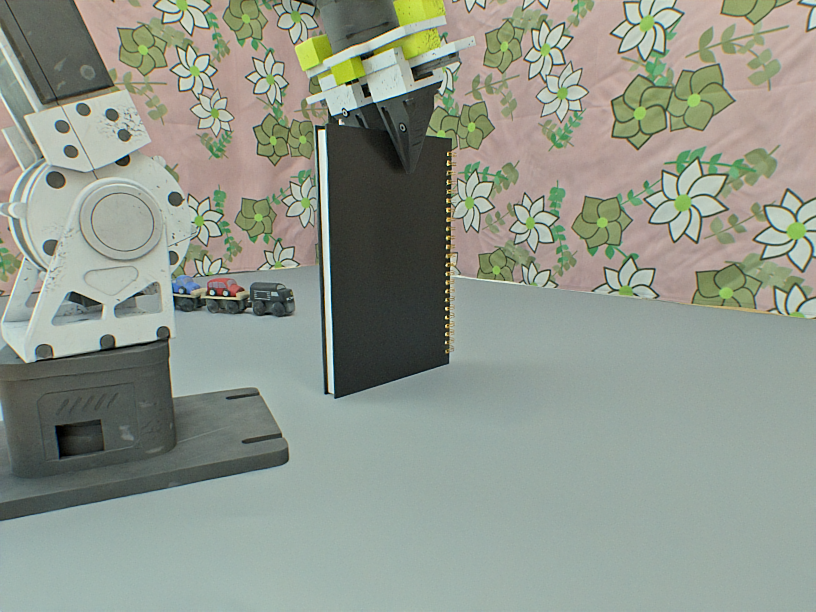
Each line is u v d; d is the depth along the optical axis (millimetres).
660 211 879
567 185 974
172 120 1106
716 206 819
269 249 1302
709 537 263
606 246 949
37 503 282
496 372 517
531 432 382
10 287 955
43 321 284
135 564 244
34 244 286
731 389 469
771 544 257
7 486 290
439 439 371
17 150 322
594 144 933
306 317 764
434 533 266
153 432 321
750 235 808
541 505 290
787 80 746
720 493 302
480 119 1090
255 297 771
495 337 650
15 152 322
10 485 291
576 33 927
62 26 273
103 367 301
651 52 855
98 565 243
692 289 859
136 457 318
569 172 968
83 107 282
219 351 590
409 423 398
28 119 268
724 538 262
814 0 709
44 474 300
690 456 346
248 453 328
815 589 227
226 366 537
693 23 802
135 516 281
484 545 257
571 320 743
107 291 303
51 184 283
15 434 293
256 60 1212
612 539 261
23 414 291
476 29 1064
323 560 246
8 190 933
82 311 358
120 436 313
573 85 943
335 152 412
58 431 318
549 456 346
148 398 316
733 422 399
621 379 496
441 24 392
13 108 309
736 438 372
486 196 1108
